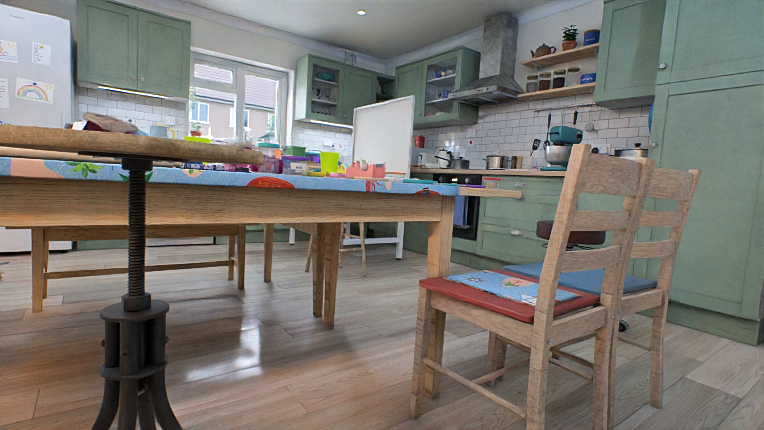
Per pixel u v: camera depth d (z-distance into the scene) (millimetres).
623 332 2161
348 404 1301
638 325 2296
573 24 3383
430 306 1212
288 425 1171
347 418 1224
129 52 3534
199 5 4023
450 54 4118
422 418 1249
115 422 1136
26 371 1377
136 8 3520
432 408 1309
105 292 2276
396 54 5167
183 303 2175
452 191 1245
